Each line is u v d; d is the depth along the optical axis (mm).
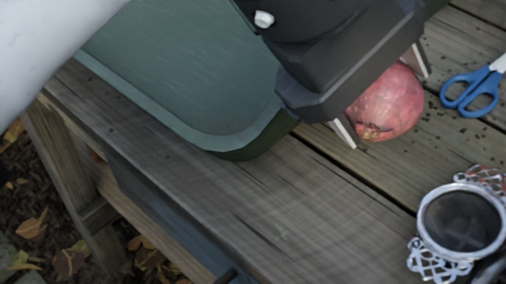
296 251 570
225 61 744
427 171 607
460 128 636
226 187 629
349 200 598
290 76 485
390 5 447
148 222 1337
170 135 685
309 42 436
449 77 684
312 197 607
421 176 604
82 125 733
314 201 603
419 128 644
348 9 405
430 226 548
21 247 1676
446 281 501
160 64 756
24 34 331
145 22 815
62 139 1277
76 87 758
